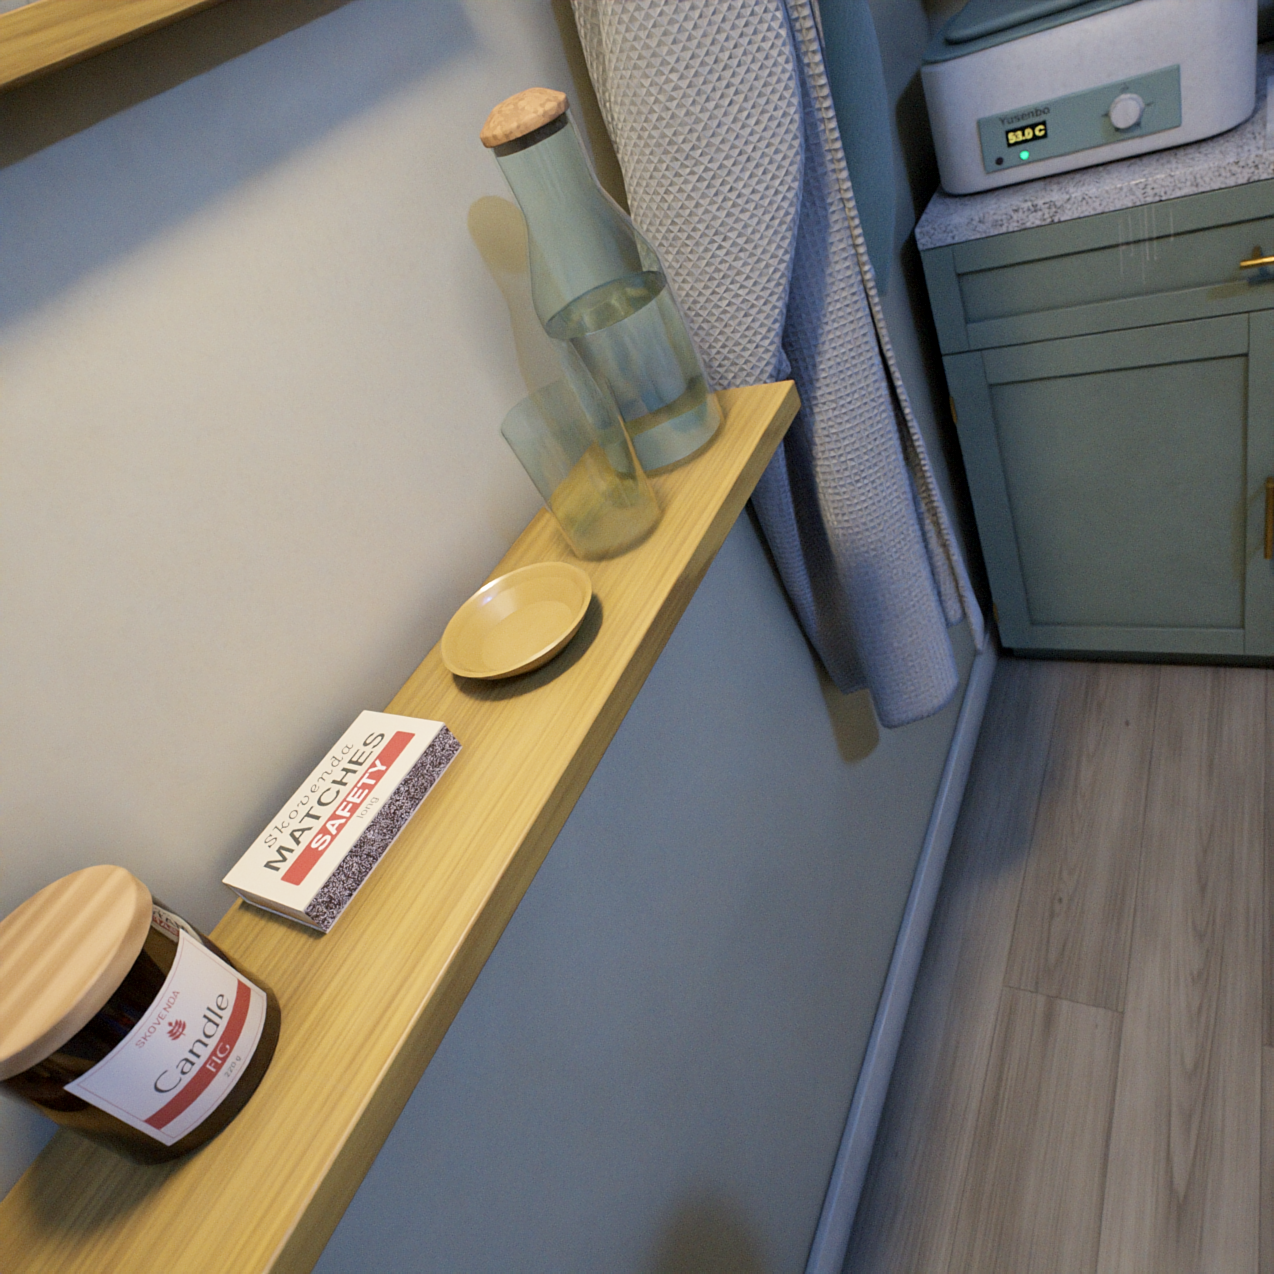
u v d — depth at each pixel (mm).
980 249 1196
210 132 443
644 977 778
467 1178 605
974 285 1240
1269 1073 1122
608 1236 741
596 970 720
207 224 443
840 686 1080
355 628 521
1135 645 1553
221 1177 345
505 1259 637
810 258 719
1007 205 1156
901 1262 1122
